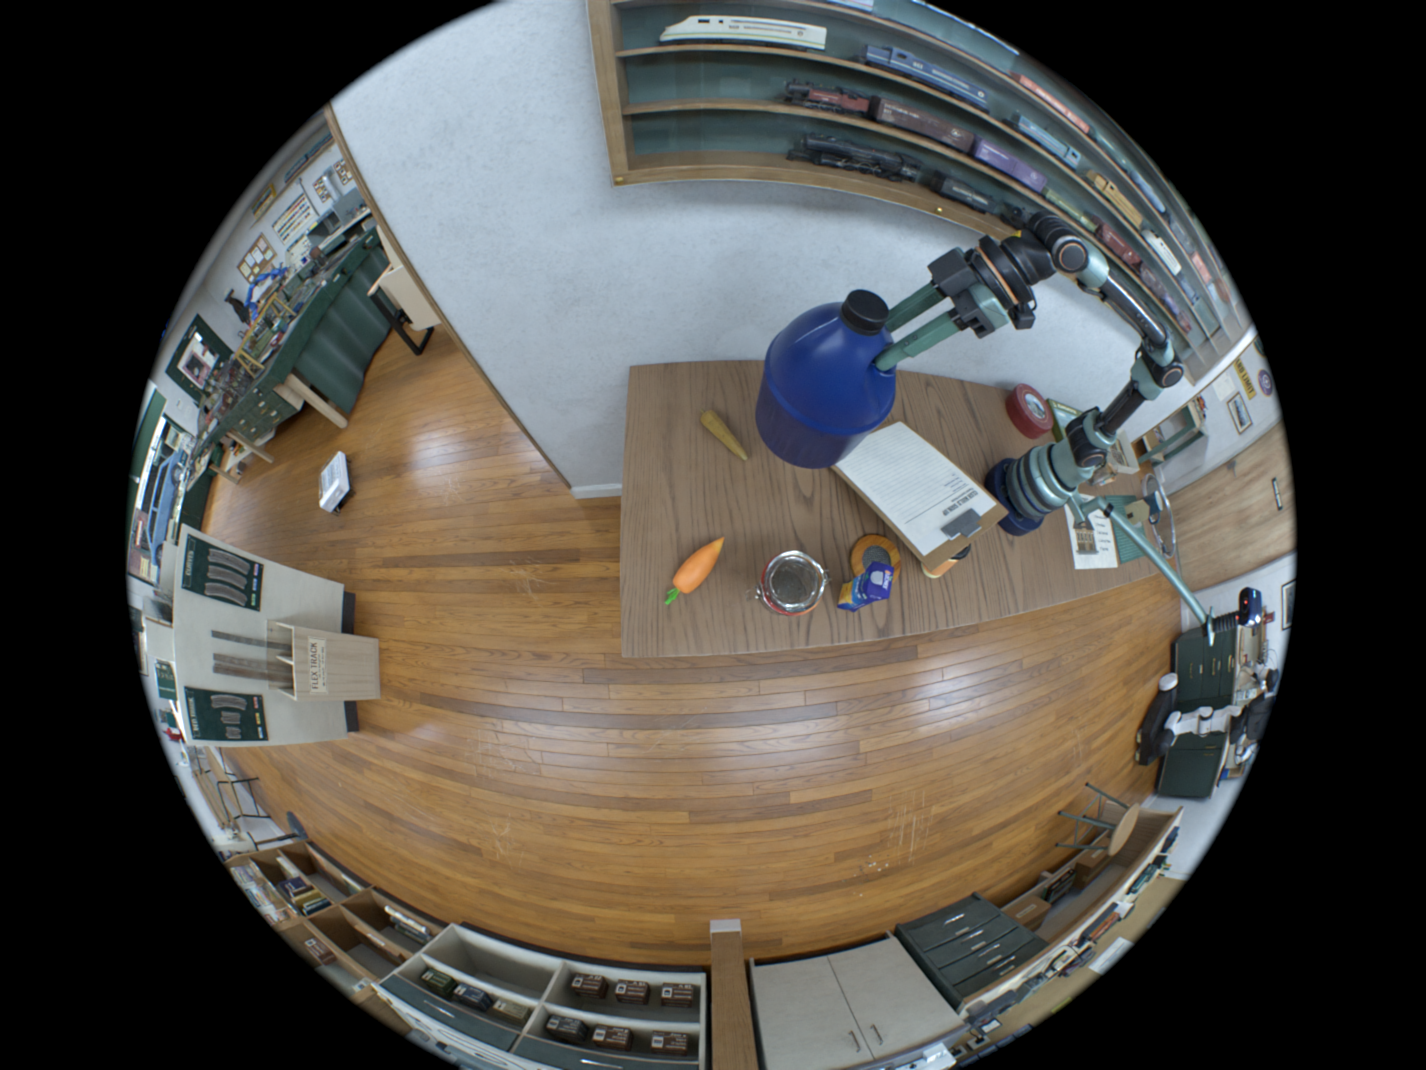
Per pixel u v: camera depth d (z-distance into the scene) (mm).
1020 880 942
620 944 964
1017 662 1315
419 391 1693
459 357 1747
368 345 1703
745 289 599
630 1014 676
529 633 1360
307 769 1045
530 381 799
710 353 777
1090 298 396
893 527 582
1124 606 1358
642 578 654
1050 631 1345
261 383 825
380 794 1097
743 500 692
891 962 698
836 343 304
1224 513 774
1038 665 1304
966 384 785
